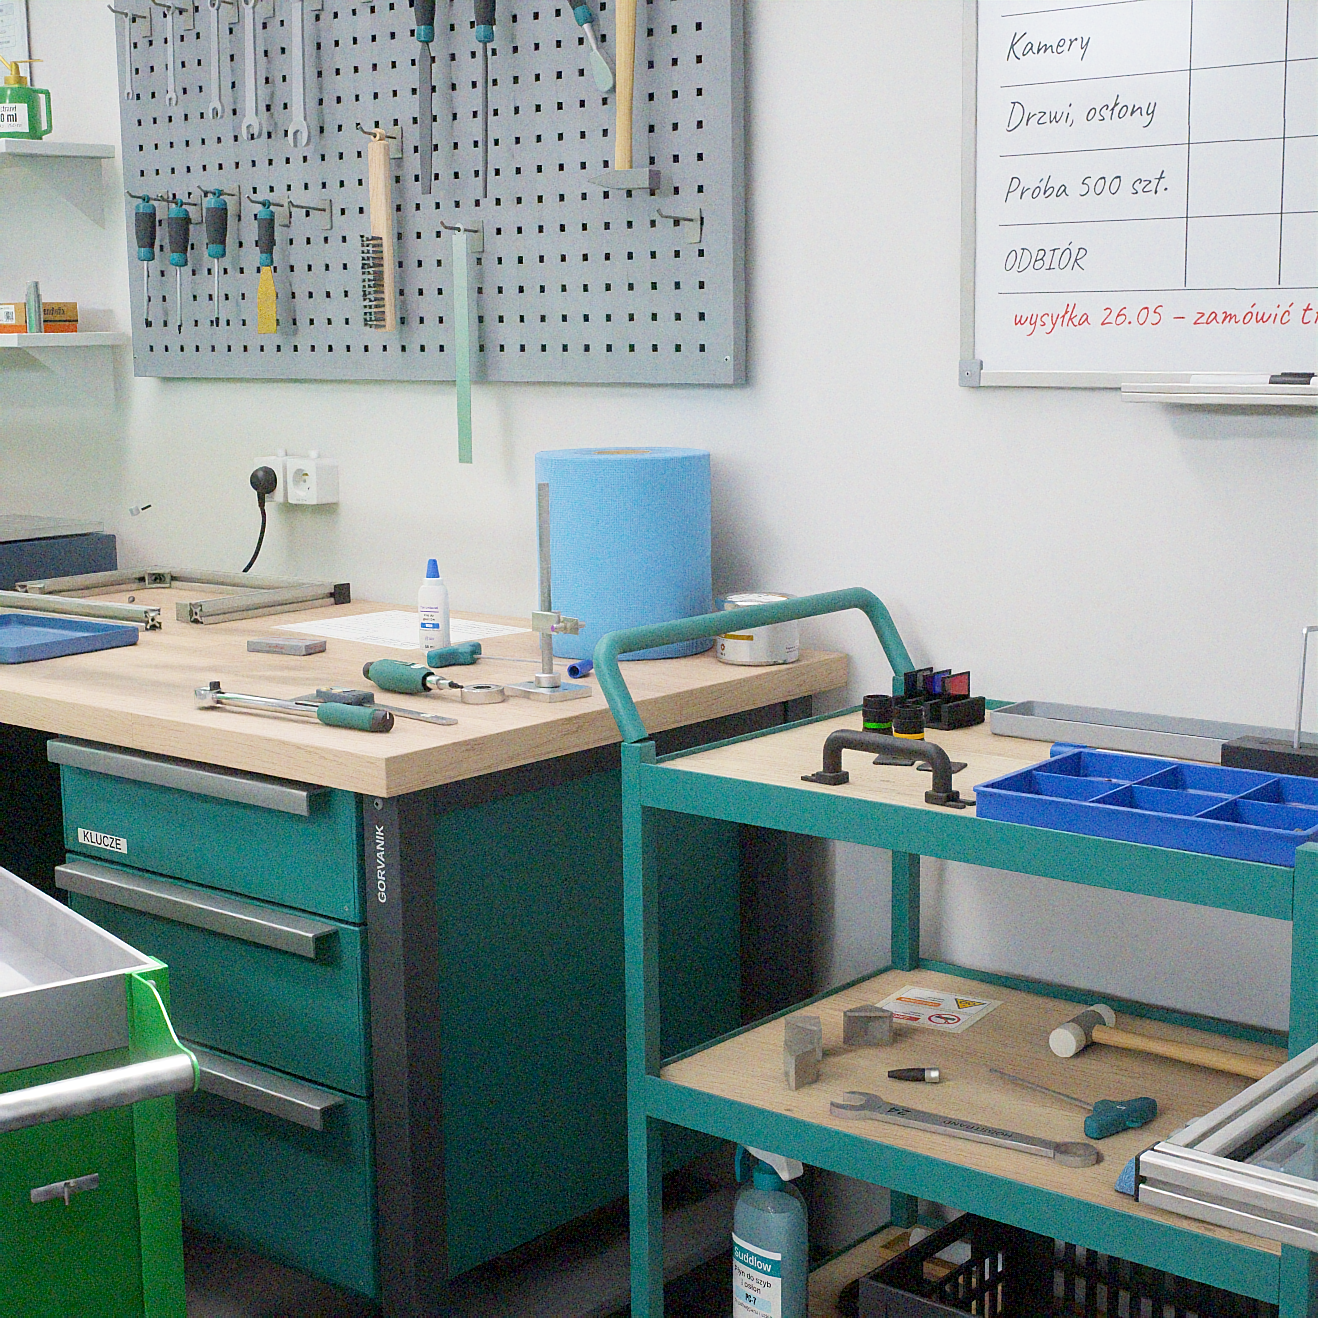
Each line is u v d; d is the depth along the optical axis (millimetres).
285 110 3025
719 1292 2823
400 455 3036
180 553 3397
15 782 3317
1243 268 2172
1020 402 2374
